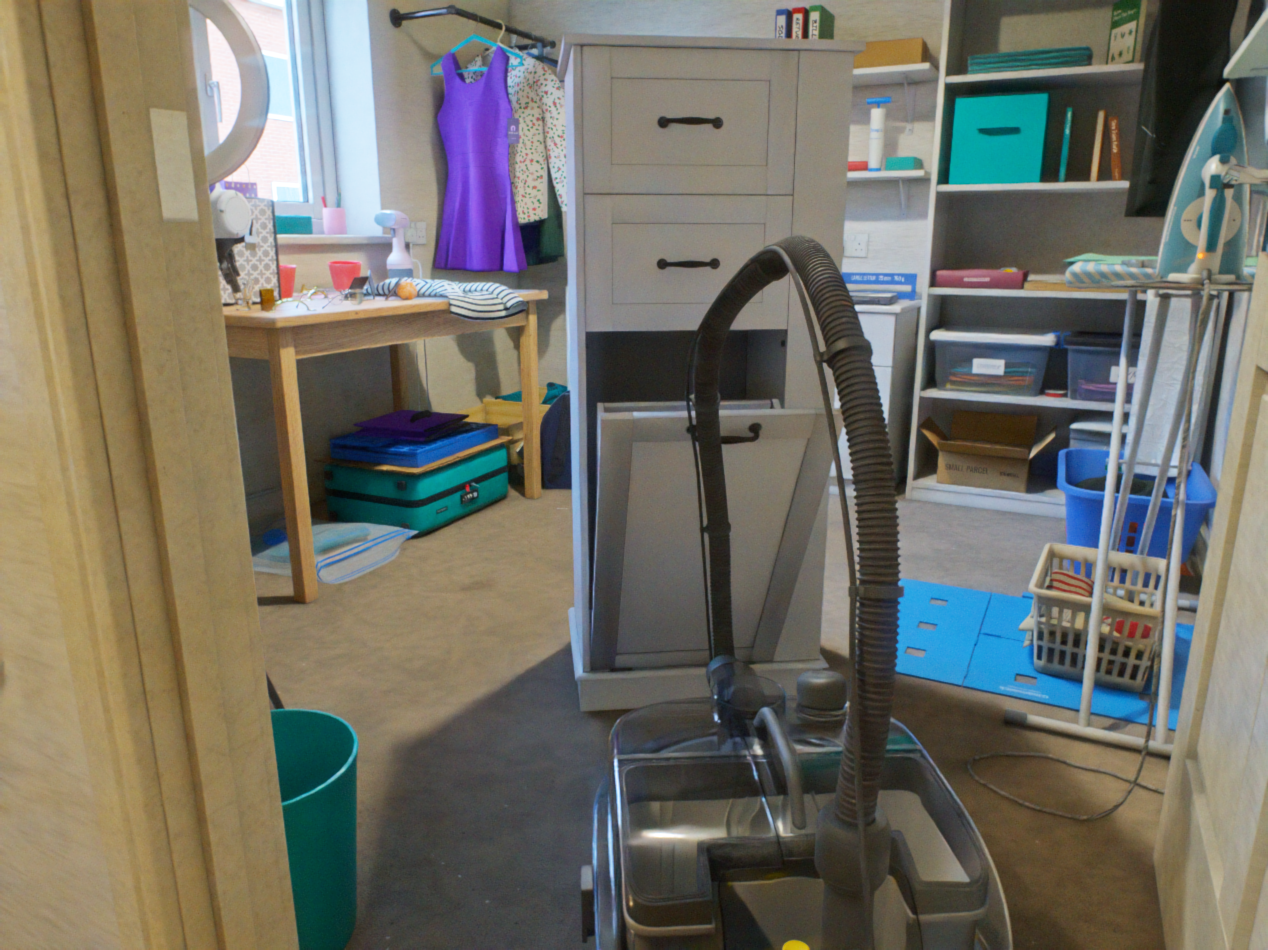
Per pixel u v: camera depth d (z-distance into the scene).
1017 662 2.009
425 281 2.969
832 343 0.696
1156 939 1.218
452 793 1.546
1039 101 2.831
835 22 3.347
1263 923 0.805
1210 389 2.773
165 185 0.664
